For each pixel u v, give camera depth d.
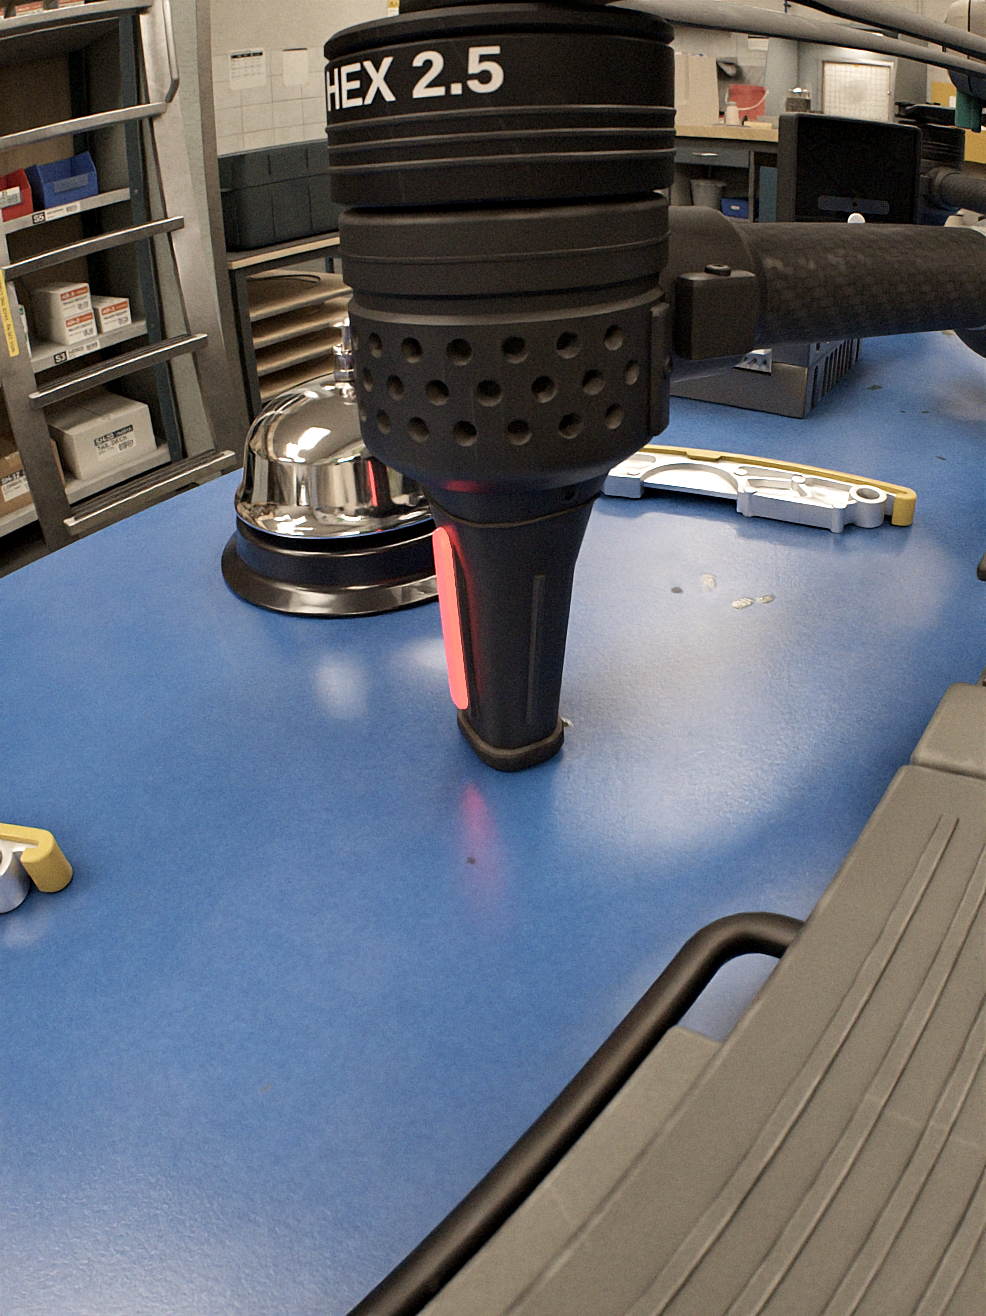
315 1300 0.076
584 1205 0.059
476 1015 0.114
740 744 0.163
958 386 0.359
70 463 2.003
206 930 0.124
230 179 1.911
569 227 0.099
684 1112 0.066
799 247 0.136
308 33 4.943
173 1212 0.083
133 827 0.142
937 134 0.488
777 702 0.173
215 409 1.591
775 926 0.104
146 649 0.191
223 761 0.158
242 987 0.116
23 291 1.955
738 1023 0.074
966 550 0.228
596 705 0.174
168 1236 0.080
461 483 0.117
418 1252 0.070
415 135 0.090
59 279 2.033
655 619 0.199
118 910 0.126
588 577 0.216
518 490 0.120
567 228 0.099
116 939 0.121
